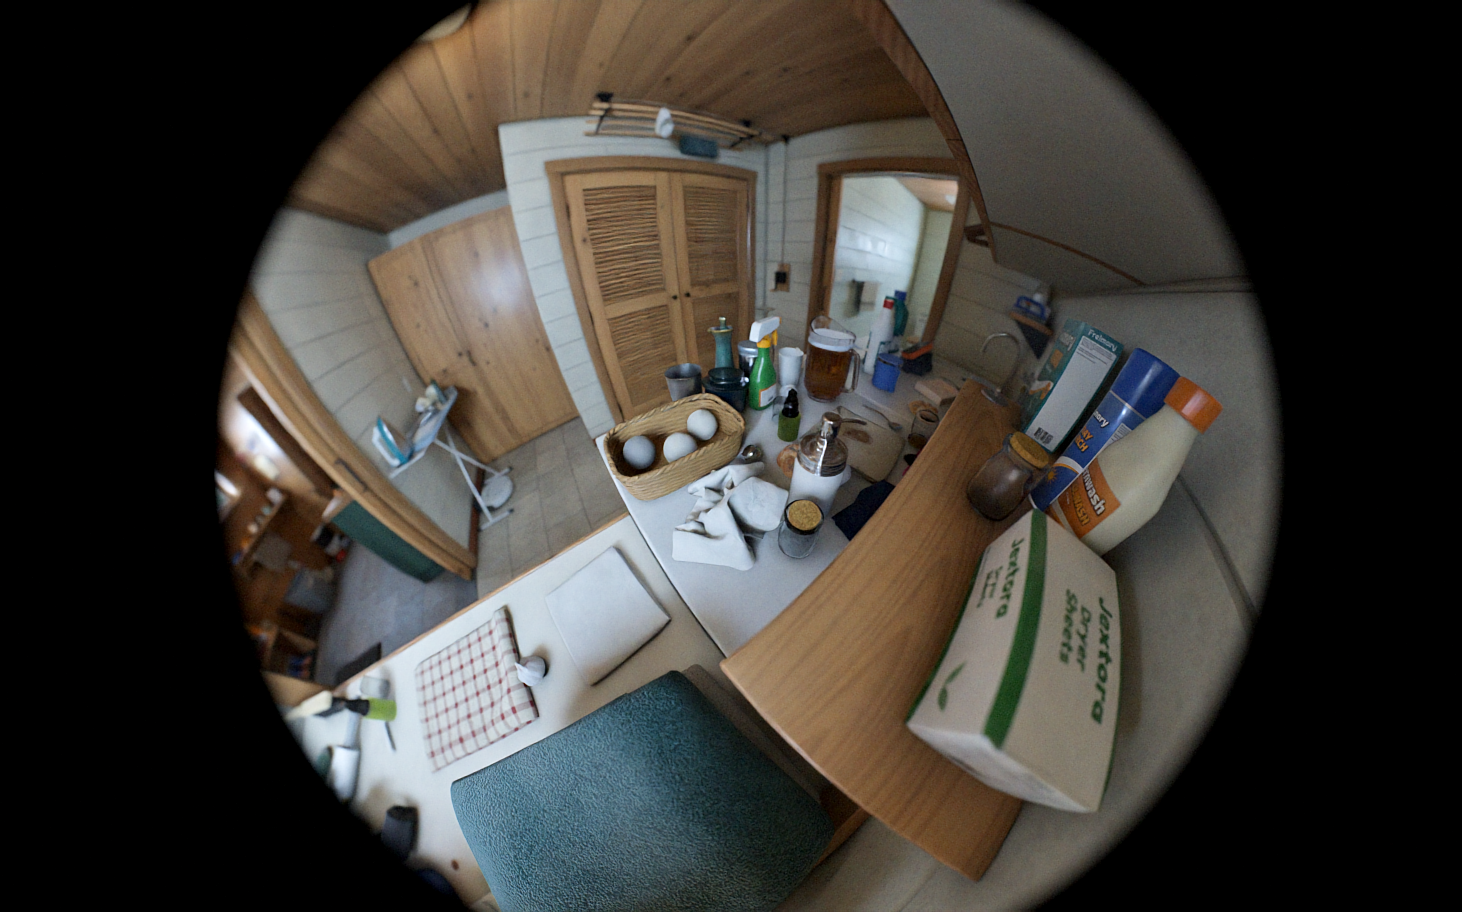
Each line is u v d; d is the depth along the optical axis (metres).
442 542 0.885
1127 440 0.077
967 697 0.068
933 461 0.262
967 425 0.320
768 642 0.141
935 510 0.212
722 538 0.329
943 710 0.075
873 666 0.124
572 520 1.471
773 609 0.305
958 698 0.073
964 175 0.142
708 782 0.105
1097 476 0.100
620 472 0.383
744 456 0.494
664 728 0.135
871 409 0.644
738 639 0.276
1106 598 0.061
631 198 1.104
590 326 1.468
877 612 0.151
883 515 0.211
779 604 0.310
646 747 0.118
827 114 0.758
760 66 0.401
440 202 0.604
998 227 0.248
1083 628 0.057
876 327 0.716
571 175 0.785
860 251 1.932
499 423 1.783
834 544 0.374
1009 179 0.104
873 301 2.402
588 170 0.822
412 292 0.723
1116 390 0.097
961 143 0.090
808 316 2.065
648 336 1.832
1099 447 0.120
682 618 0.362
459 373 1.312
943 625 0.136
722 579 0.336
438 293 0.886
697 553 0.352
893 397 0.713
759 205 1.654
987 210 0.204
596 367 1.666
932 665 0.117
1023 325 0.630
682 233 1.474
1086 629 0.056
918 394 0.739
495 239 0.995
